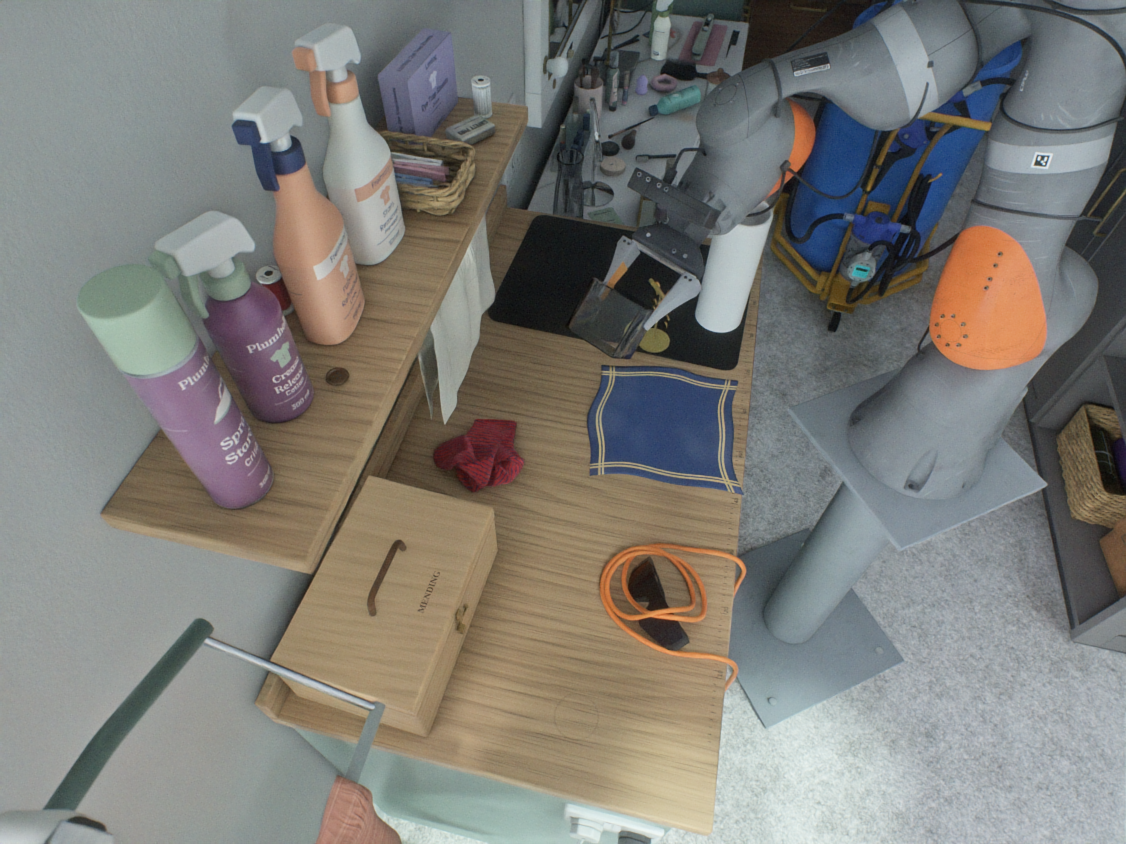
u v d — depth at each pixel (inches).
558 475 48.68
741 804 68.35
